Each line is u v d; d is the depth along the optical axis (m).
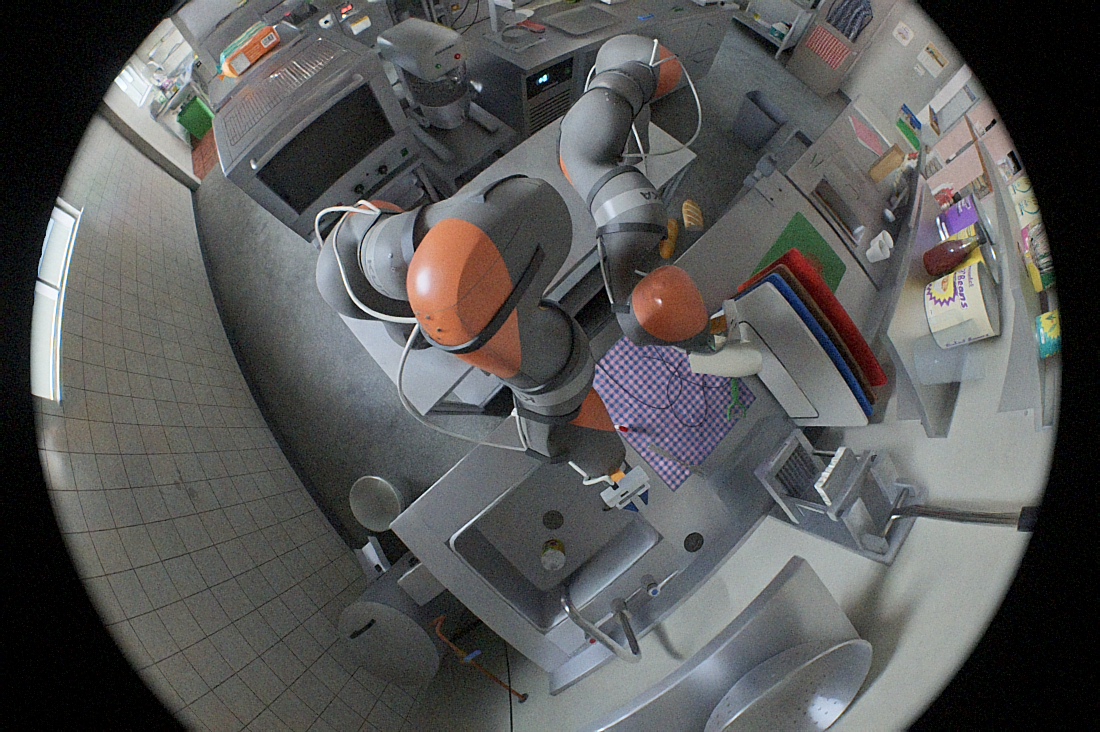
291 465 1.638
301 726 0.462
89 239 0.521
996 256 0.318
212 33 0.758
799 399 0.788
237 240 1.977
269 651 0.653
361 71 0.696
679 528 0.850
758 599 0.289
